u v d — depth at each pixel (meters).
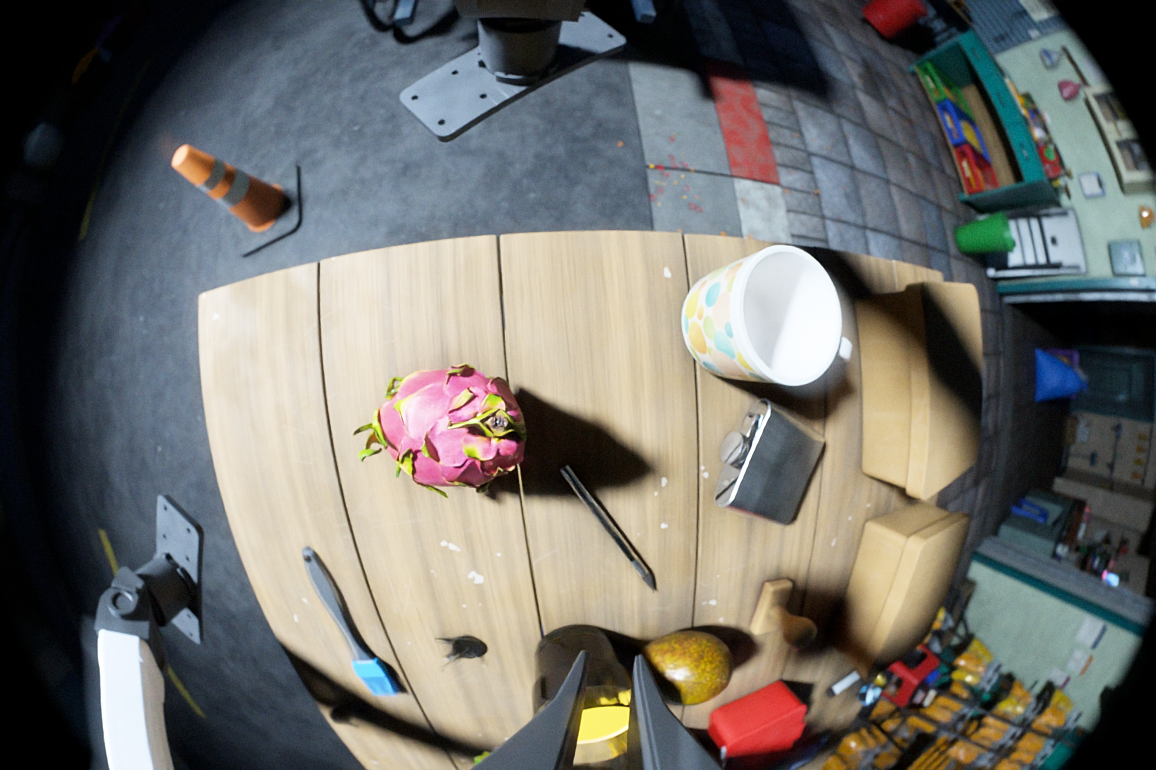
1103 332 1.409
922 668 1.127
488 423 0.160
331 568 0.250
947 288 0.226
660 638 0.288
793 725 0.289
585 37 0.232
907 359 0.251
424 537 0.261
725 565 0.306
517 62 0.205
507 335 0.260
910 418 0.254
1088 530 1.612
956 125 1.107
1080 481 1.881
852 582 0.335
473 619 0.273
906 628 0.265
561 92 0.965
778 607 0.298
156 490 0.817
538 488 0.272
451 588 0.268
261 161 0.812
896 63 1.220
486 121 0.941
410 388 0.196
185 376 0.831
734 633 0.319
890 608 0.265
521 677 0.286
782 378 0.199
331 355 0.239
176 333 0.807
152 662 0.099
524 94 0.239
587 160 1.003
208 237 0.801
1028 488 1.976
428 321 0.249
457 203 0.957
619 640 0.297
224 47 0.633
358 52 0.818
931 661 1.133
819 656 0.355
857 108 1.165
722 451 0.286
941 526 0.266
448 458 0.175
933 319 0.223
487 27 0.170
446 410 0.177
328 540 0.248
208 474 0.874
